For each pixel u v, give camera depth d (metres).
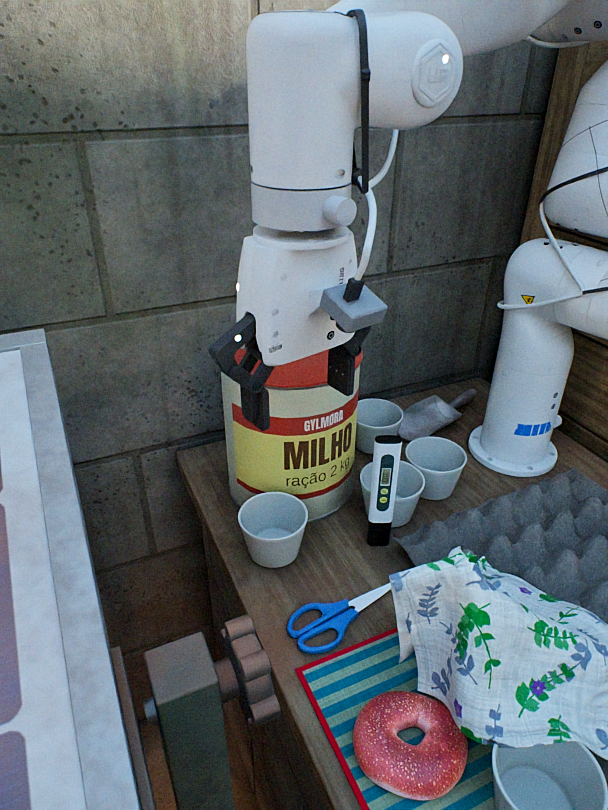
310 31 0.350
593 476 0.810
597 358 0.841
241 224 0.737
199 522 0.949
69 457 0.410
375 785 0.465
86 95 0.601
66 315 0.699
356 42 0.366
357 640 0.582
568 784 0.450
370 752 0.462
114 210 0.665
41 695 0.296
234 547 0.690
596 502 0.701
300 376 0.633
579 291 0.652
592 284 0.642
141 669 1.061
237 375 0.457
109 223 0.670
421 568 0.466
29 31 0.556
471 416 0.942
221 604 0.902
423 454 0.799
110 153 0.636
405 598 0.471
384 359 0.949
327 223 0.413
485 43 0.491
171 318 0.758
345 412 0.675
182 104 0.643
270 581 0.646
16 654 0.310
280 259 0.421
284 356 0.465
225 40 0.630
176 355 0.787
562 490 0.740
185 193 0.690
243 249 0.439
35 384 0.462
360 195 0.788
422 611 0.484
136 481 0.858
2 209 0.618
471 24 0.482
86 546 0.358
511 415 0.783
